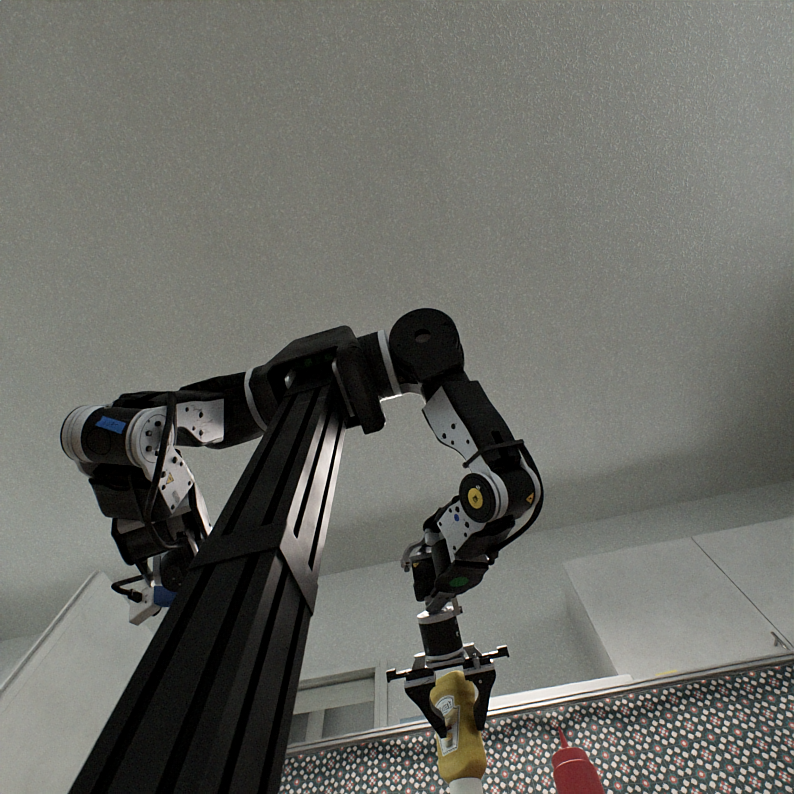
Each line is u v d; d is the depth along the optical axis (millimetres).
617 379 2350
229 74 1799
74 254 2062
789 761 963
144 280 2113
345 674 2179
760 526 1992
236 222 2018
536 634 2140
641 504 2673
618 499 2656
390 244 2066
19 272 2090
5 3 1699
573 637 2081
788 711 1045
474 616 2313
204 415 533
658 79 1828
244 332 2220
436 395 567
